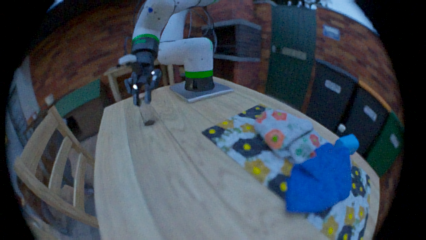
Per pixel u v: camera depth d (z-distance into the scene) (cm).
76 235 37.8
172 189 21.5
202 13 192.6
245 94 56.5
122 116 44.5
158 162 26.6
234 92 58.5
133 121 40.8
